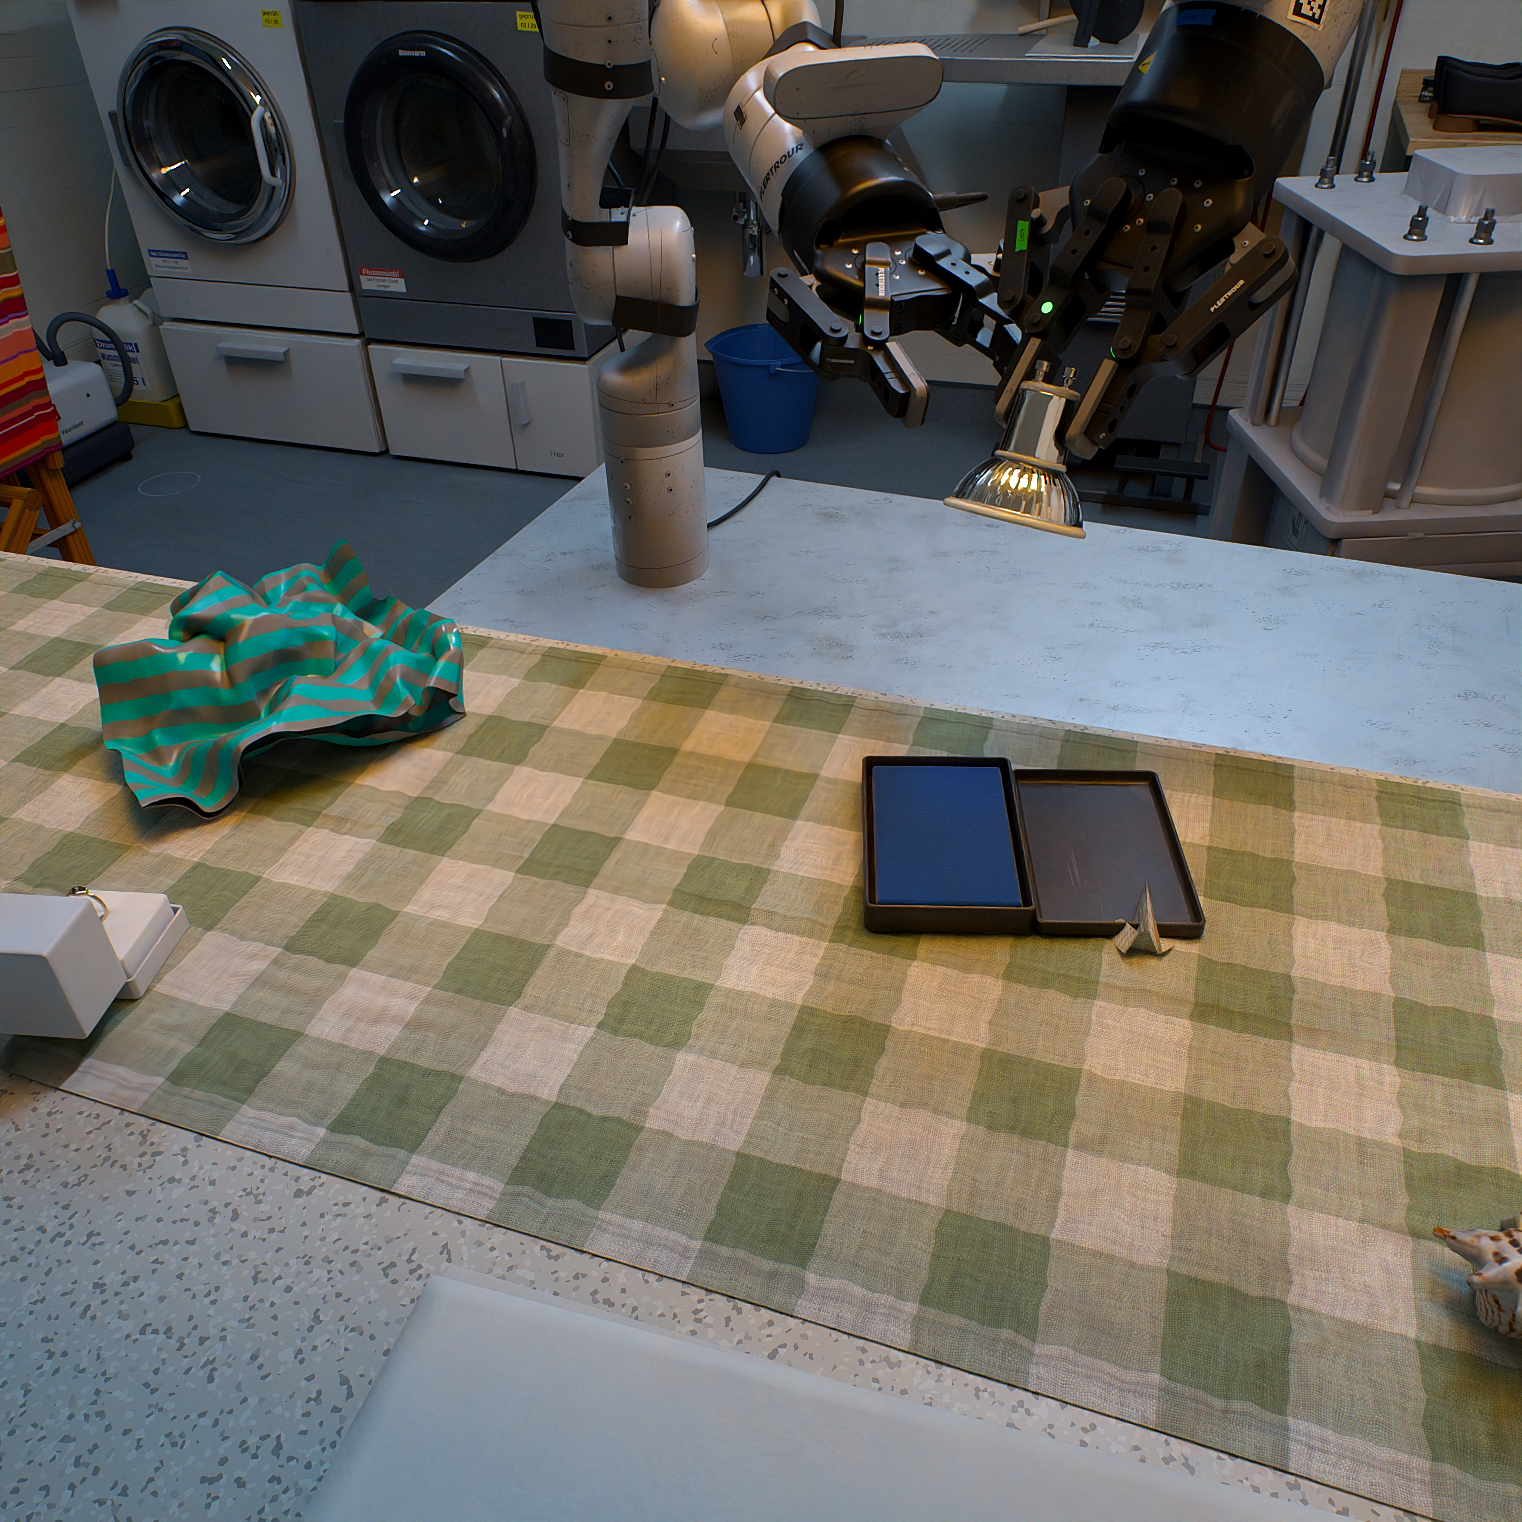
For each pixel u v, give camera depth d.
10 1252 0.438
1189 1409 0.382
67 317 3.118
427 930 0.560
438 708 0.693
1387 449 1.714
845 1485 0.357
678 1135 0.468
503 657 0.744
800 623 1.150
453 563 2.803
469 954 0.547
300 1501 0.369
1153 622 1.133
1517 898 0.555
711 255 3.325
